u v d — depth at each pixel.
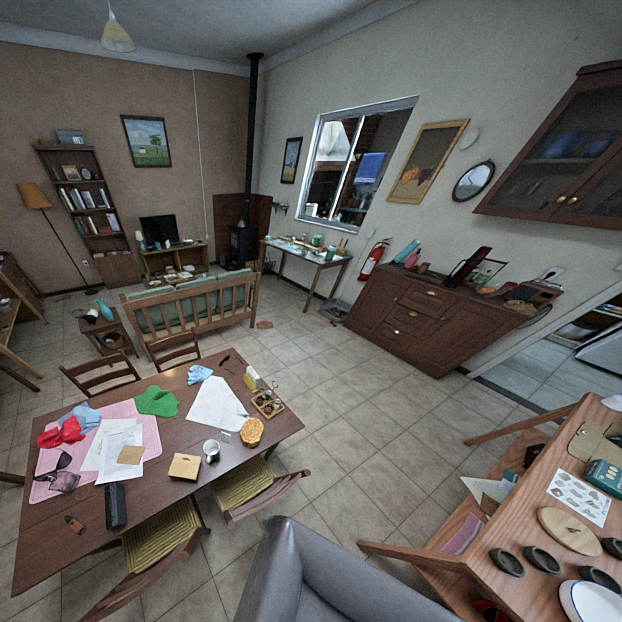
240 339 2.726
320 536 0.723
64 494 0.795
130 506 0.766
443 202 1.876
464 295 1.737
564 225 1.438
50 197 2.846
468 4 1.416
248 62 2.734
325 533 1.294
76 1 1.686
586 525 0.709
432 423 1.833
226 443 0.936
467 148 1.651
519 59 1.345
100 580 1.154
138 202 3.331
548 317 1.643
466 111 1.588
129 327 2.944
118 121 2.667
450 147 1.709
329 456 1.633
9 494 1.459
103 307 1.892
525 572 0.605
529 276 1.643
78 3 1.707
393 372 2.280
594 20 1.135
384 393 2.074
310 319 3.063
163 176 3.254
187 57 2.555
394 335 2.363
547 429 1.785
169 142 3.022
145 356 2.497
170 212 3.635
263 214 3.848
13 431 1.805
